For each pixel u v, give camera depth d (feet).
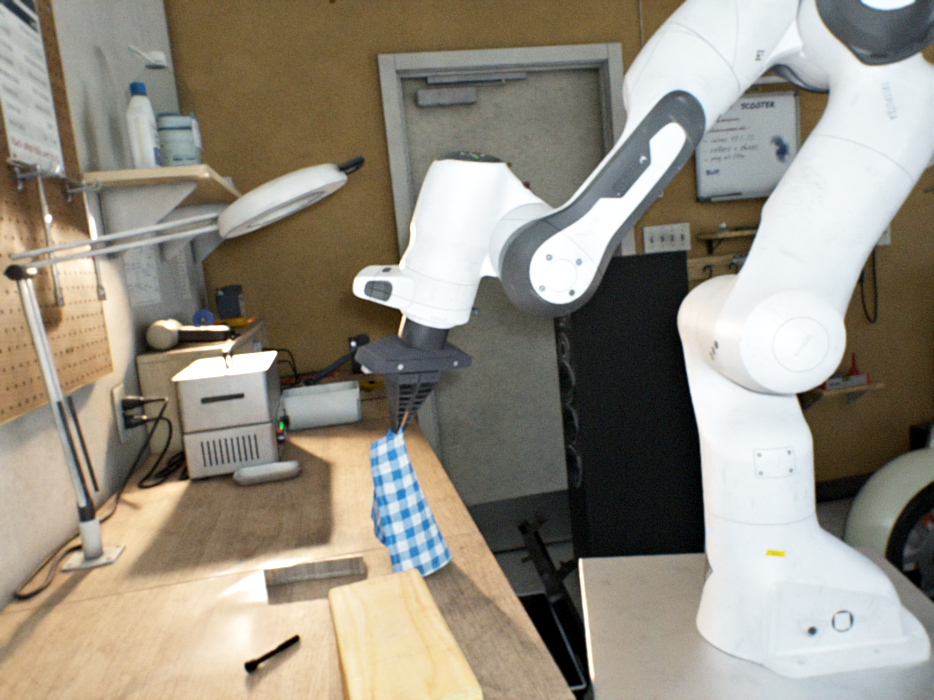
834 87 2.350
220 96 8.499
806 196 2.247
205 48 8.412
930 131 2.187
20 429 3.327
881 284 10.496
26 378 3.275
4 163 3.329
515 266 2.211
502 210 2.463
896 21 2.038
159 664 2.386
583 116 9.545
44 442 3.570
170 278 6.835
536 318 9.720
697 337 2.439
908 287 10.589
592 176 2.234
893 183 2.197
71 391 3.785
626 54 9.392
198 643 2.497
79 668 2.414
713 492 2.458
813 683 2.237
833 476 10.691
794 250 2.188
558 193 9.592
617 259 8.209
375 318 9.131
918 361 10.759
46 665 2.456
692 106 2.215
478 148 9.321
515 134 9.395
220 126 8.534
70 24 4.802
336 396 5.711
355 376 8.201
